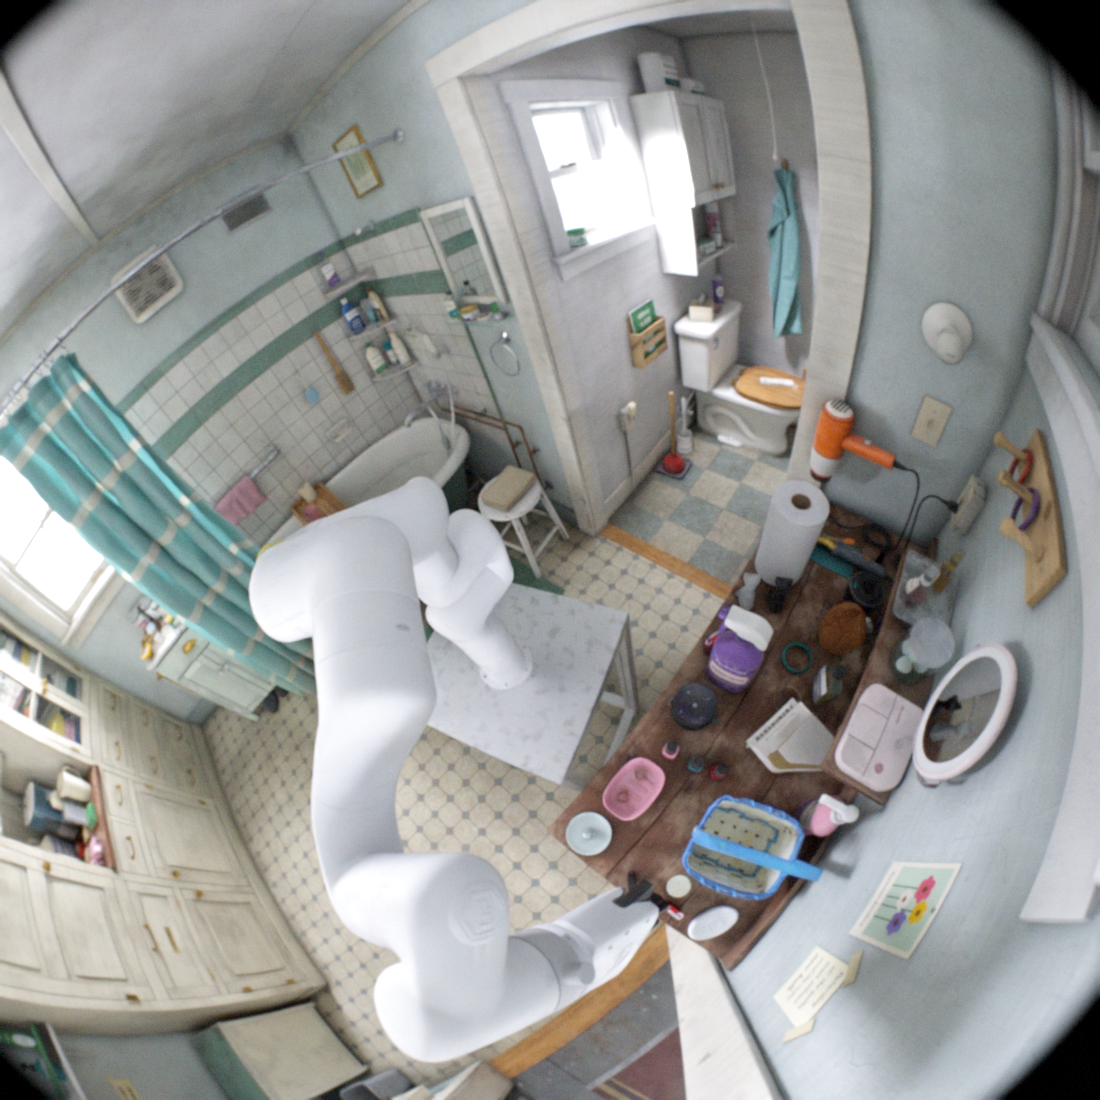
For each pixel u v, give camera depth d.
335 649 0.247
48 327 0.752
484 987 0.144
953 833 0.201
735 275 1.902
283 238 1.380
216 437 1.623
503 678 0.858
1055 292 0.168
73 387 0.570
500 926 0.171
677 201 1.263
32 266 0.443
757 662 0.629
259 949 0.973
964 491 0.533
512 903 1.220
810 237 1.396
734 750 0.688
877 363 0.609
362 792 0.262
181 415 1.442
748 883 0.487
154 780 1.336
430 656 0.974
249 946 0.948
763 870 0.506
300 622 0.292
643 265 1.505
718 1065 0.173
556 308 1.266
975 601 0.409
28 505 0.992
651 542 2.049
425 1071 0.725
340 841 0.234
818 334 0.661
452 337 1.671
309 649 1.531
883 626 0.547
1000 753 0.197
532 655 0.902
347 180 1.185
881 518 0.851
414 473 2.455
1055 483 0.224
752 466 2.154
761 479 2.083
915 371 0.546
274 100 0.664
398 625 0.270
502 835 1.405
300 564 0.284
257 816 1.646
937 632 0.424
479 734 0.825
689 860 0.541
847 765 0.430
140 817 1.063
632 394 1.882
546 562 2.156
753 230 1.596
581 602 0.952
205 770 1.781
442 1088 0.608
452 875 0.177
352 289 1.766
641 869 0.603
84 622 1.329
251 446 1.783
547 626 0.939
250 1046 0.506
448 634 0.665
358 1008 0.955
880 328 0.551
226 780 1.815
